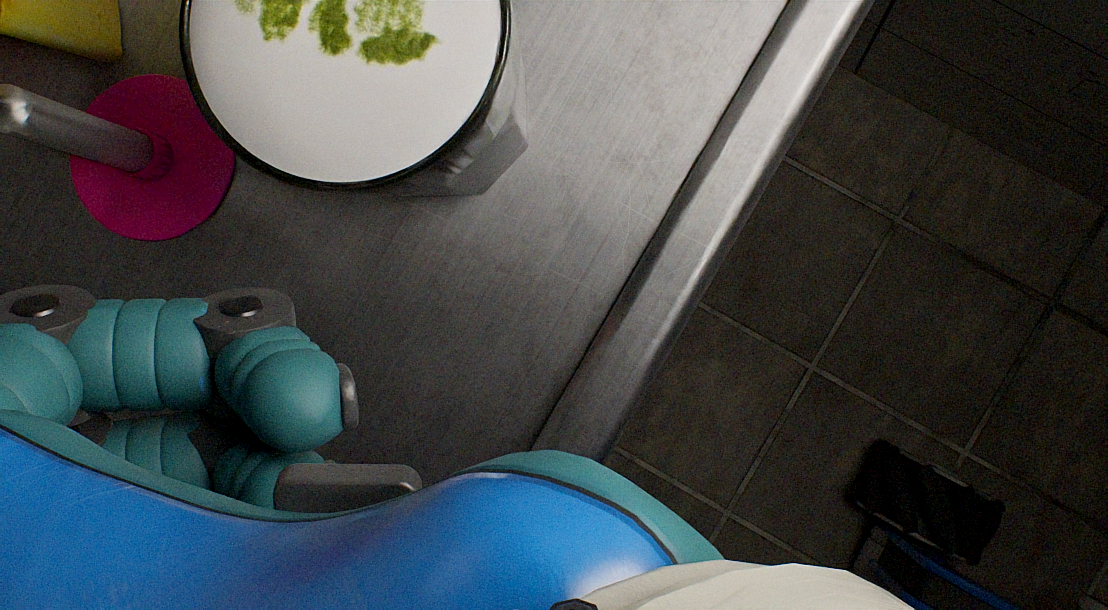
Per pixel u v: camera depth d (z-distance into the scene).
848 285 1.332
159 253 0.490
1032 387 1.312
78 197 0.494
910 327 1.325
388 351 0.481
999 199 1.320
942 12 1.016
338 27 0.337
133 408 0.211
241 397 0.199
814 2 0.457
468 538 0.113
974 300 1.320
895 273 1.328
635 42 0.475
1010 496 1.311
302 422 0.195
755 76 0.459
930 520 1.205
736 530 1.337
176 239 0.490
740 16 0.471
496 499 0.115
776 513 1.333
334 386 0.198
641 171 0.473
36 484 0.145
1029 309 1.314
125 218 0.490
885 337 1.327
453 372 0.478
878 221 1.331
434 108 0.336
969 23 1.007
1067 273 1.314
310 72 0.337
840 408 1.330
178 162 0.488
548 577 0.109
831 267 1.334
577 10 0.477
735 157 0.458
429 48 0.334
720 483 1.340
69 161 0.495
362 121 0.336
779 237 1.340
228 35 0.341
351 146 0.338
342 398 0.198
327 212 0.484
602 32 0.476
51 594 0.133
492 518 0.114
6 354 0.197
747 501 1.336
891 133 1.332
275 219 0.486
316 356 0.200
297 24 0.337
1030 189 1.317
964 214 1.322
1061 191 1.314
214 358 0.208
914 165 1.329
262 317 0.209
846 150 1.336
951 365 1.320
